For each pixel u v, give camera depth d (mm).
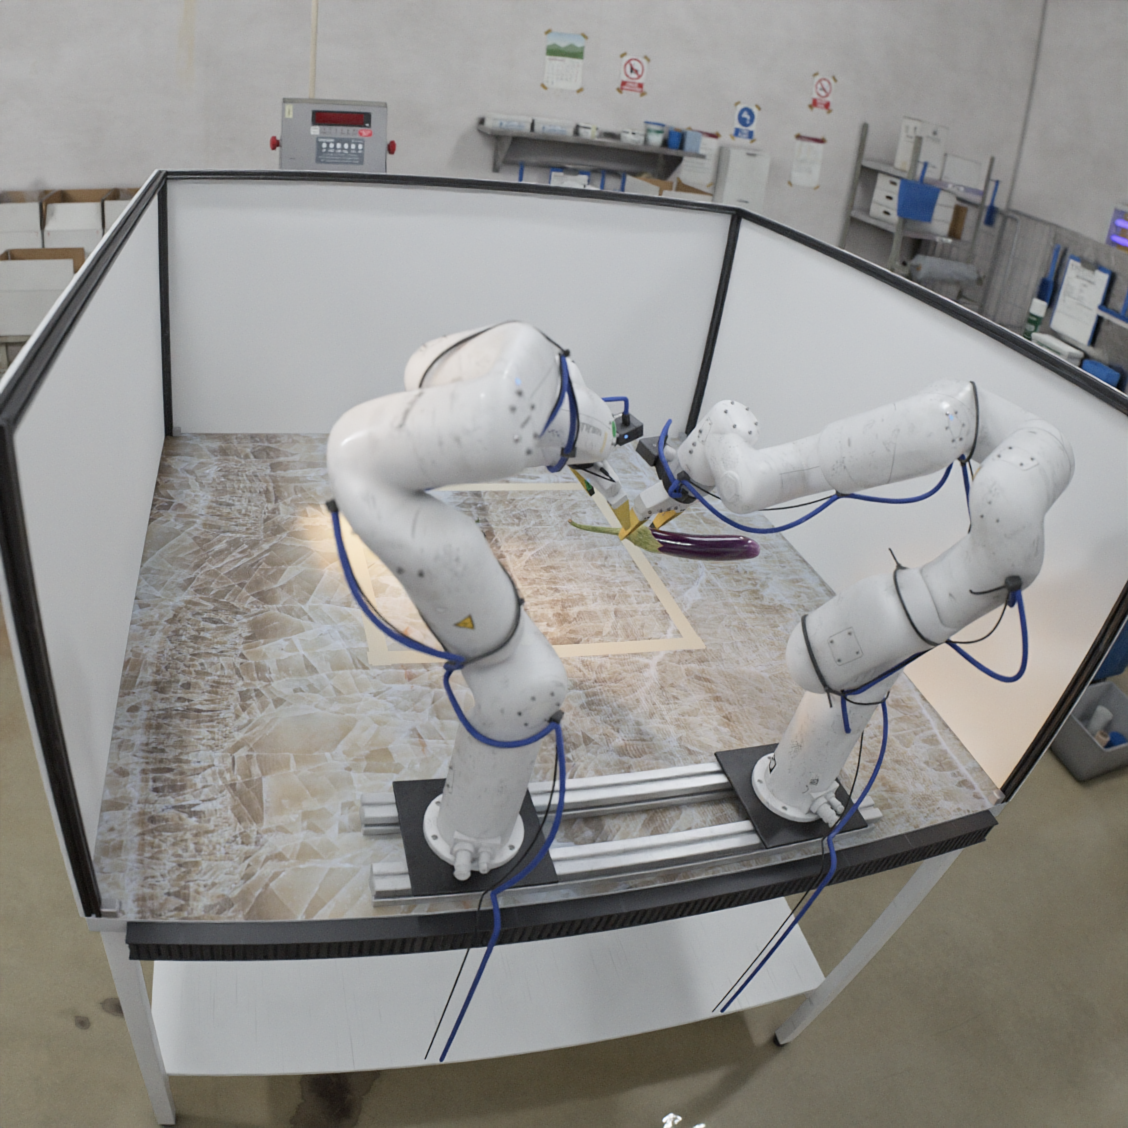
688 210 1802
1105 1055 1127
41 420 759
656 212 1803
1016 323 4161
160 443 1897
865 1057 1311
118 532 1250
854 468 778
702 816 1010
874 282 1341
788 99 3923
